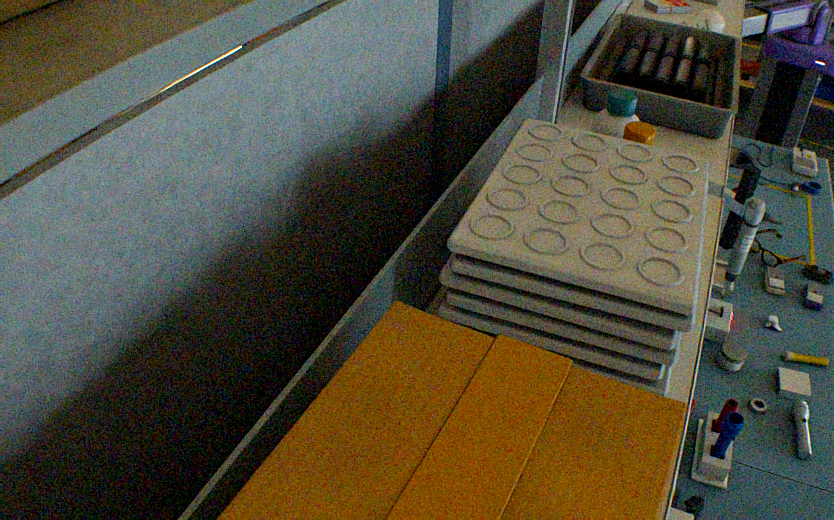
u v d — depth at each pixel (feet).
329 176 1.922
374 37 1.927
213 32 1.341
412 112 2.349
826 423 4.416
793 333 5.157
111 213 1.182
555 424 1.151
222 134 1.419
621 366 1.519
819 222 6.459
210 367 1.626
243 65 1.414
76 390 1.212
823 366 4.861
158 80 1.239
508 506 1.021
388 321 1.350
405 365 1.256
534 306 1.520
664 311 1.413
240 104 1.446
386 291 1.671
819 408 4.527
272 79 1.528
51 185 1.037
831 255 6.013
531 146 1.867
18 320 1.043
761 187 6.963
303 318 2.024
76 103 1.075
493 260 1.495
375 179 2.223
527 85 3.778
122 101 1.171
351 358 1.268
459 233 1.532
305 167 1.783
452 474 1.059
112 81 1.134
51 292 1.097
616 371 1.557
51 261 1.079
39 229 1.038
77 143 1.092
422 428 1.141
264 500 1.019
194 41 1.298
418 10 2.149
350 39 1.803
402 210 2.529
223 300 1.601
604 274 1.425
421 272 1.885
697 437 4.316
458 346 1.299
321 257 2.021
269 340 1.866
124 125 1.150
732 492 3.995
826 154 13.089
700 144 2.907
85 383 1.231
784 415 4.485
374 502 1.024
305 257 1.927
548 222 1.575
